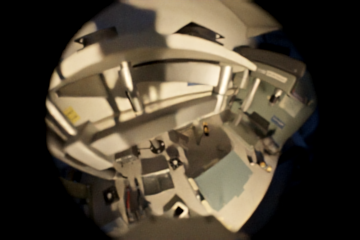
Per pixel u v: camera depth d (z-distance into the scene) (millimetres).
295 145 358
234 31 229
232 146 426
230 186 200
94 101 187
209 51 94
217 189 200
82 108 163
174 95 372
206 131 493
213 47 91
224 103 661
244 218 120
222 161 283
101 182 214
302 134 961
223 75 104
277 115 335
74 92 62
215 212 175
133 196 215
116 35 67
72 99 119
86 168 55
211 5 112
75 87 63
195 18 155
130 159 317
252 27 184
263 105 429
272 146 303
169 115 95
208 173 250
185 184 283
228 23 189
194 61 111
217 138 480
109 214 112
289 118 249
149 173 313
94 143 55
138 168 324
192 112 116
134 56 91
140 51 68
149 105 303
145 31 142
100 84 160
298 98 165
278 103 310
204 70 111
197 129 420
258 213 352
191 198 234
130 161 334
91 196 130
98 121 224
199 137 397
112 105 243
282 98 273
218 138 480
